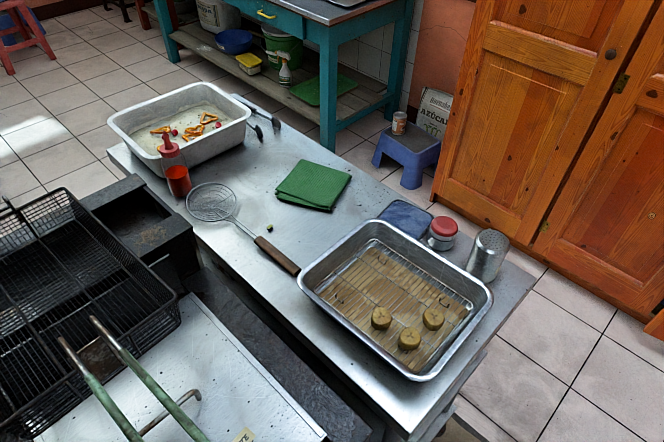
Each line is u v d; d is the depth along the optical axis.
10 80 3.285
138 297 0.802
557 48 1.545
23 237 0.797
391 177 2.584
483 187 2.097
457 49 2.465
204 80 3.338
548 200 1.879
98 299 0.730
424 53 2.633
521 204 2.000
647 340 1.868
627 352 1.827
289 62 2.927
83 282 0.758
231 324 0.848
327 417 0.730
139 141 1.217
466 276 0.884
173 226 0.854
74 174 2.550
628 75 1.432
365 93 2.793
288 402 0.740
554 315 1.946
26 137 2.792
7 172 2.552
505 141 1.885
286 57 2.688
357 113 2.665
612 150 1.602
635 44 1.400
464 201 2.225
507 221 2.095
